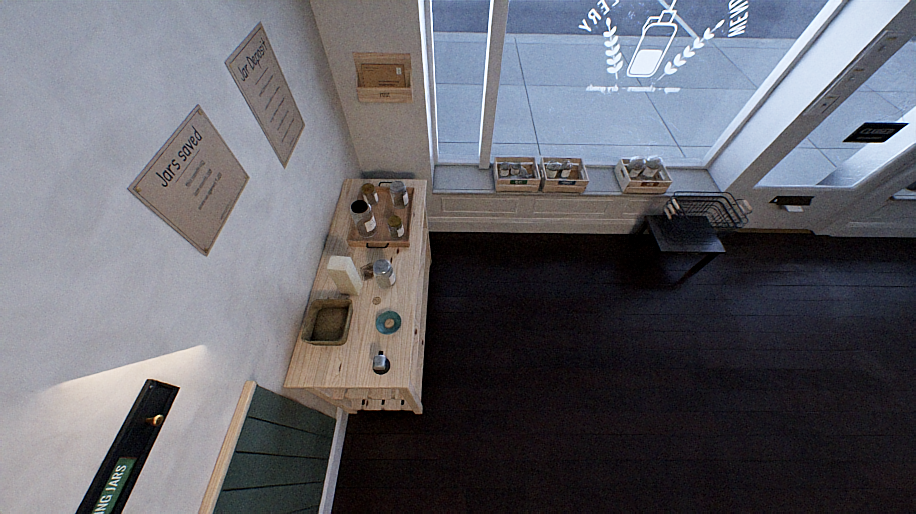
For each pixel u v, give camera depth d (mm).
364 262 1460
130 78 607
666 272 2415
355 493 1629
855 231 2586
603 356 2047
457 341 2086
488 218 2483
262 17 1015
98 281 557
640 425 1826
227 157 863
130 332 613
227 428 878
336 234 1549
